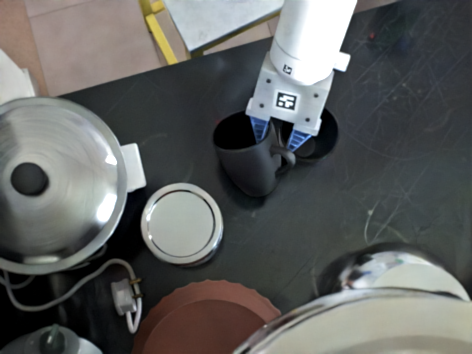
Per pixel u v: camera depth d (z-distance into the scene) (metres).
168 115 1.146
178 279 1.109
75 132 0.939
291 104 0.894
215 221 0.975
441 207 1.127
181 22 1.196
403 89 1.154
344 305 0.314
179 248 0.973
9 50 1.969
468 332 0.311
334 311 0.313
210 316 0.870
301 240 1.118
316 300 0.360
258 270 1.111
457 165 1.136
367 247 1.022
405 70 1.159
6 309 1.101
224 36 1.203
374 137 1.142
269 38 1.165
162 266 1.111
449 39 1.167
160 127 1.143
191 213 0.980
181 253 0.972
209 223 0.978
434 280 0.905
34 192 0.895
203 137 1.141
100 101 1.149
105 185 0.932
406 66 1.160
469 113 1.149
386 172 1.134
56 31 1.978
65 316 1.100
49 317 1.099
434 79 1.157
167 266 1.111
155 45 1.974
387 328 0.311
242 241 1.117
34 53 1.968
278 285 1.108
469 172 1.135
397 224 1.122
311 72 0.833
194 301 0.869
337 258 1.114
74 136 0.937
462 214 1.125
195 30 1.195
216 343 0.867
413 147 1.140
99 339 1.095
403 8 1.174
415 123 1.146
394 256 0.983
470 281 1.110
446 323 0.312
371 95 1.152
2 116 0.951
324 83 0.870
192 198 0.983
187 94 1.151
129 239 1.117
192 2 1.202
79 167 0.928
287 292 1.106
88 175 0.928
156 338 0.864
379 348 0.314
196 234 0.976
